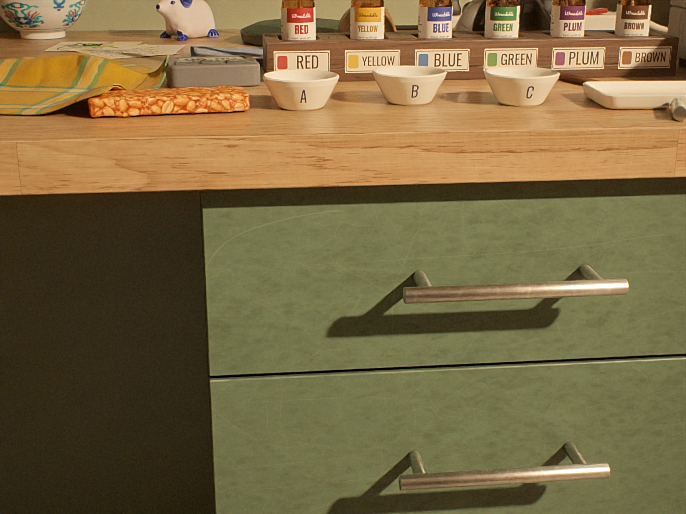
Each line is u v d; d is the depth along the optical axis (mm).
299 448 780
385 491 801
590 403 796
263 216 716
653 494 831
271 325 744
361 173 693
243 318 740
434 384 775
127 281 1427
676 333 785
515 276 754
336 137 682
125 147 668
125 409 1490
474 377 777
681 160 716
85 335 1446
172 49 1115
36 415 1477
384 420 780
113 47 1119
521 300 761
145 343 1460
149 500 1544
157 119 729
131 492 1536
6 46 1143
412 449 792
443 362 770
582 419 800
